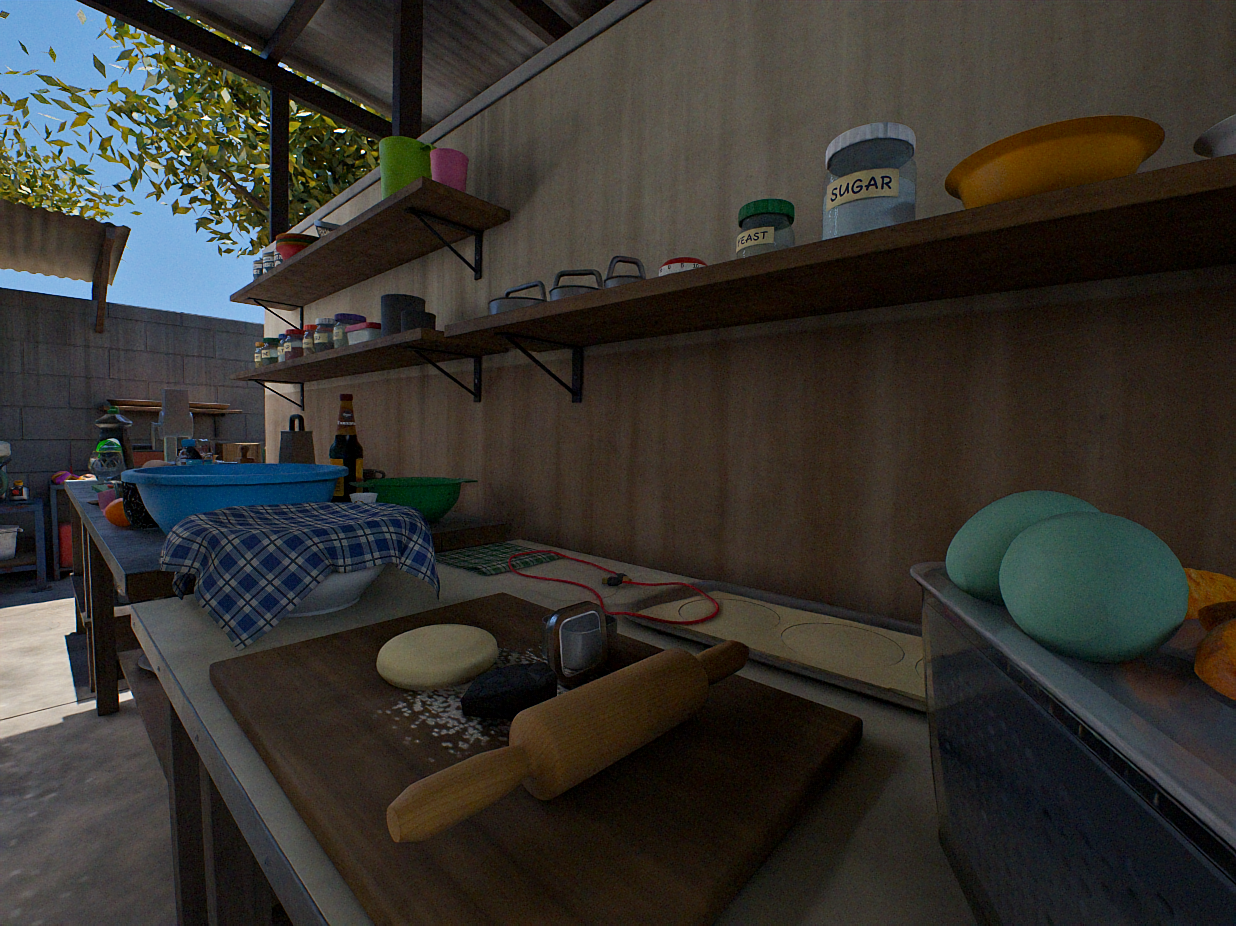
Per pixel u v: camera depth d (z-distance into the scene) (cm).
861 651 54.8
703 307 69.7
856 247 48.7
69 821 134.7
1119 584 18.3
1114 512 53.5
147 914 109.5
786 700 42.3
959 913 24.9
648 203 91.6
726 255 82.0
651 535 93.3
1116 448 53.2
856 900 25.7
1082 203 38.1
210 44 208.6
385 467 159.1
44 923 105.7
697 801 30.3
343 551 58.0
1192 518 49.7
